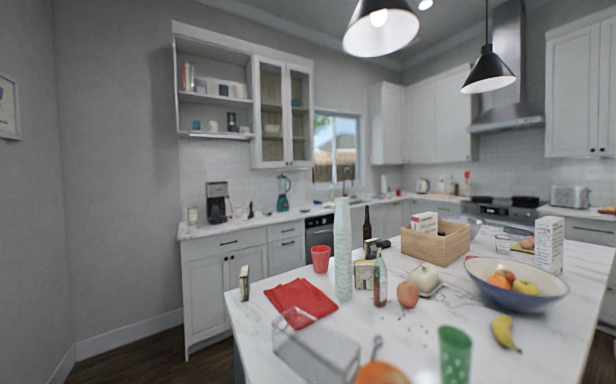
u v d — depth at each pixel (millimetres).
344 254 857
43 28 1710
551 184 2653
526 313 748
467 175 3302
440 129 3484
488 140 3188
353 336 680
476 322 719
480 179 3294
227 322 2073
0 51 1296
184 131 2108
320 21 3001
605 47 2093
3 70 1312
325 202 3119
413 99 3875
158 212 2253
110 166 2044
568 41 2296
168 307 2314
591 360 1758
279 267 2372
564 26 2290
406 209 3622
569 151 2314
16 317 1329
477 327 697
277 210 2699
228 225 2143
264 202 2876
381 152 3707
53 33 1835
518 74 2690
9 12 1377
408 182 4371
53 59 1825
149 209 2211
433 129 3574
